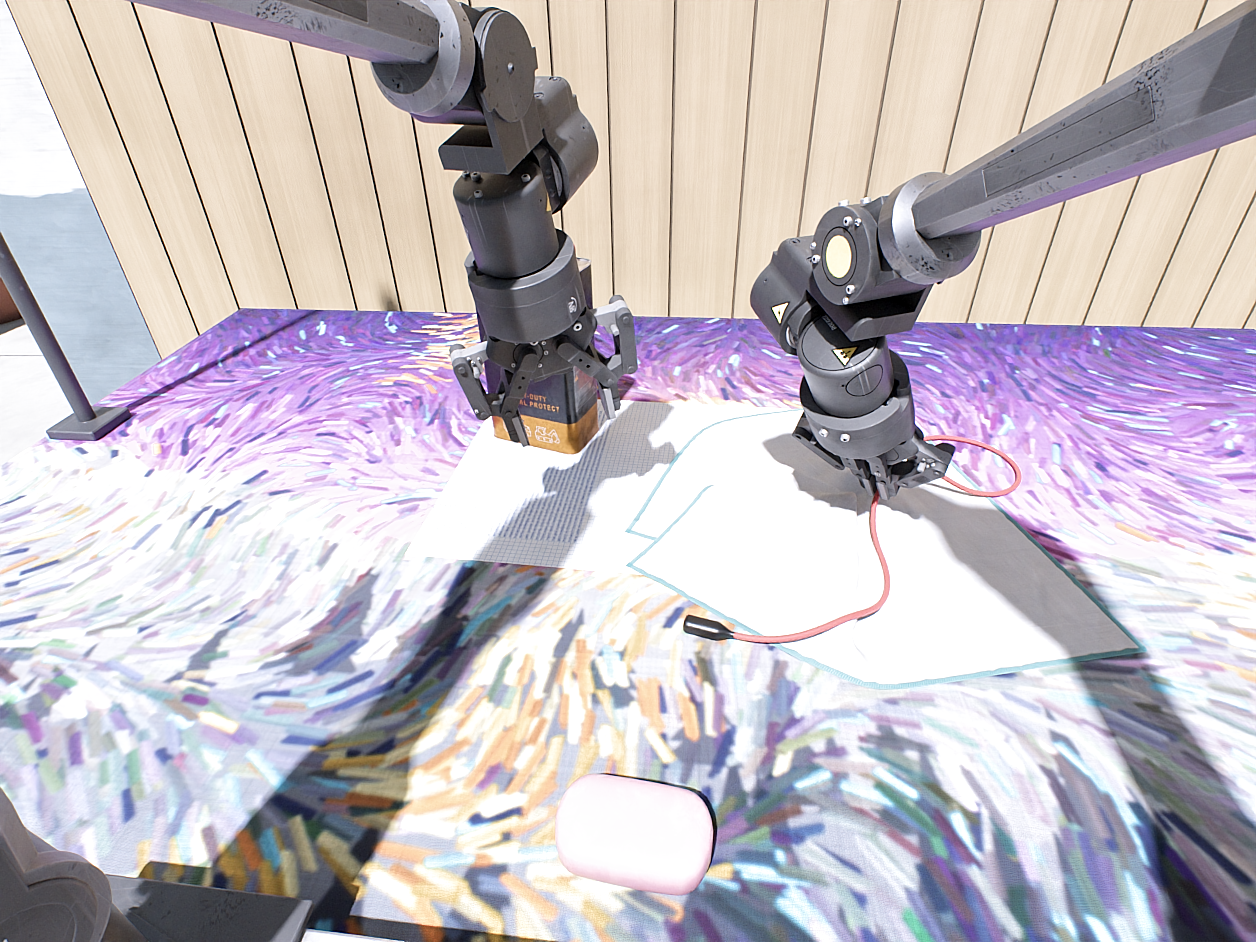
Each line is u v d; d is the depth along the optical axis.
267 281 1.259
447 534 0.623
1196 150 0.242
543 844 0.391
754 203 1.127
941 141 1.058
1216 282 1.150
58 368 0.753
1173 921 0.350
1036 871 0.372
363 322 1.052
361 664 0.502
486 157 0.378
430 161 1.123
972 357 0.895
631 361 0.531
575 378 0.681
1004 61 0.994
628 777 0.423
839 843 0.387
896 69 1.008
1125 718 0.448
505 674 0.491
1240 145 1.034
